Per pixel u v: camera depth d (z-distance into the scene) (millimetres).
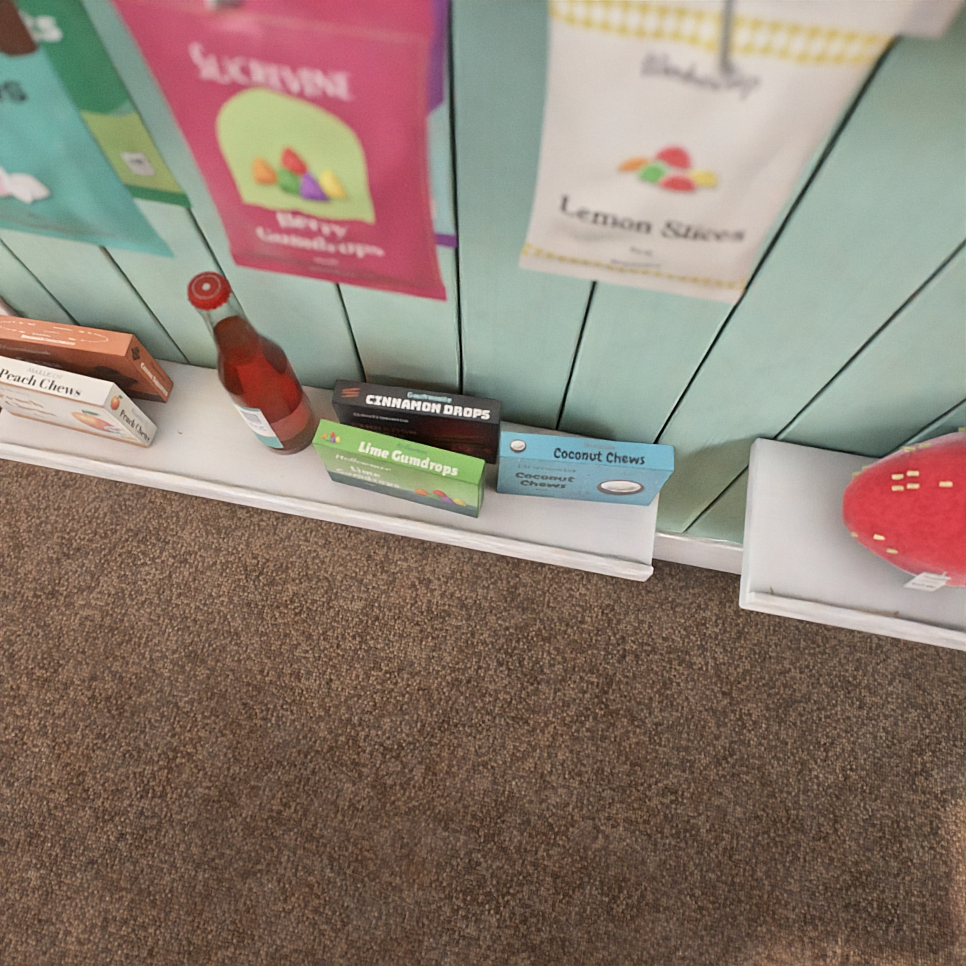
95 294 647
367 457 602
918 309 456
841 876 895
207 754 942
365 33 256
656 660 987
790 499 622
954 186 367
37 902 882
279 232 357
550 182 339
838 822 917
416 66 264
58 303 681
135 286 621
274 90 279
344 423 656
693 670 982
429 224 344
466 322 571
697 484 779
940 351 490
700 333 524
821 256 430
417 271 374
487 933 873
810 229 412
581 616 1007
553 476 633
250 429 710
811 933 874
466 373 649
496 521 677
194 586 1020
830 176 375
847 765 940
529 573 1028
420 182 317
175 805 921
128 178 406
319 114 284
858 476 579
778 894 888
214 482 690
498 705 965
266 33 261
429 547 1041
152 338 707
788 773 937
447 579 1025
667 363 569
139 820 915
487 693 971
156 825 913
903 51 309
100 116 359
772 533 611
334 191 320
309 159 307
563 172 329
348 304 581
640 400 632
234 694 969
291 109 285
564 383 632
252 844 906
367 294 562
